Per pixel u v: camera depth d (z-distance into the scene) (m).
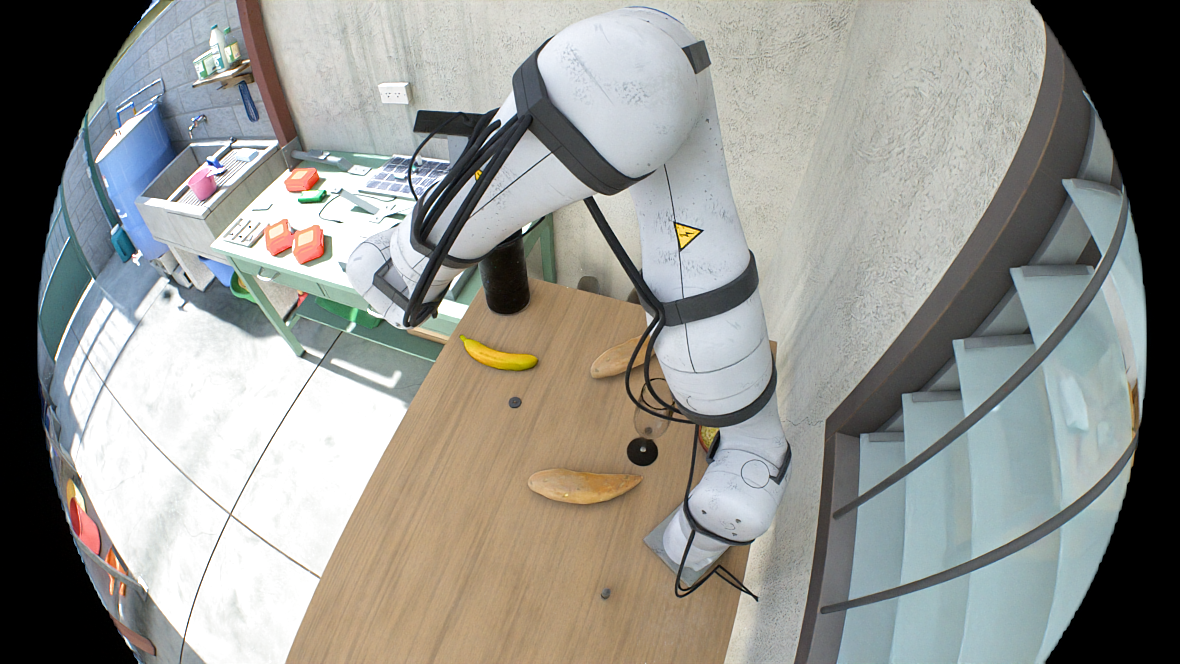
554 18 1.047
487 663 0.595
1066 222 0.225
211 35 1.140
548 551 0.711
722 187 0.288
